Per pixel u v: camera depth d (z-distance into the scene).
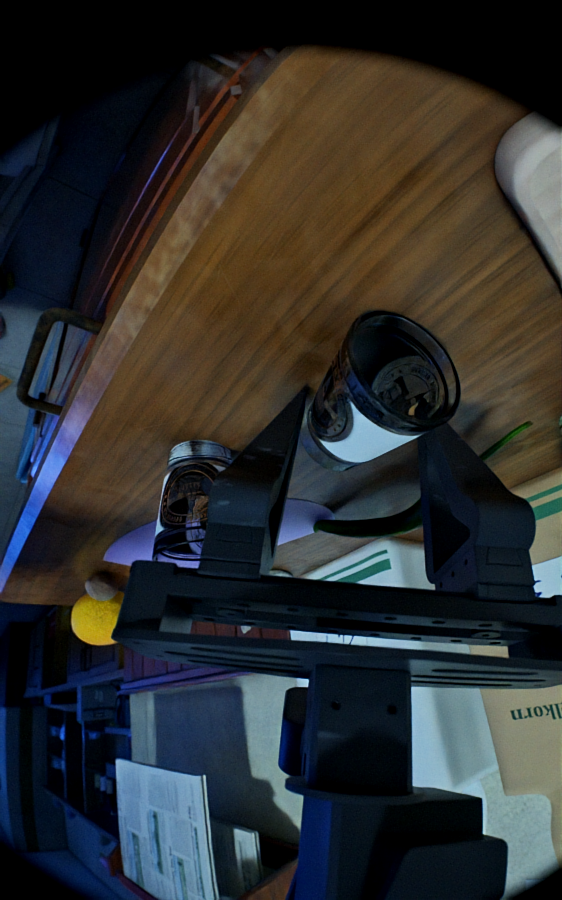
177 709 1.108
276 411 0.196
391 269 0.133
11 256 0.881
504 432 0.246
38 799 3.847
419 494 0.318
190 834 0.621
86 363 0.172
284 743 0.170
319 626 0.137
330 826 0.090
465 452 0.150
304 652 0.100
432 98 0.084
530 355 0.182
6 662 4.340
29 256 0.893
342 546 0.417
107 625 0.399
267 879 0.581
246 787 0.825
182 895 0.607
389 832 0.091
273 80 0.083
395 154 0.098
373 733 0.104
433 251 0.128
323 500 0.302
